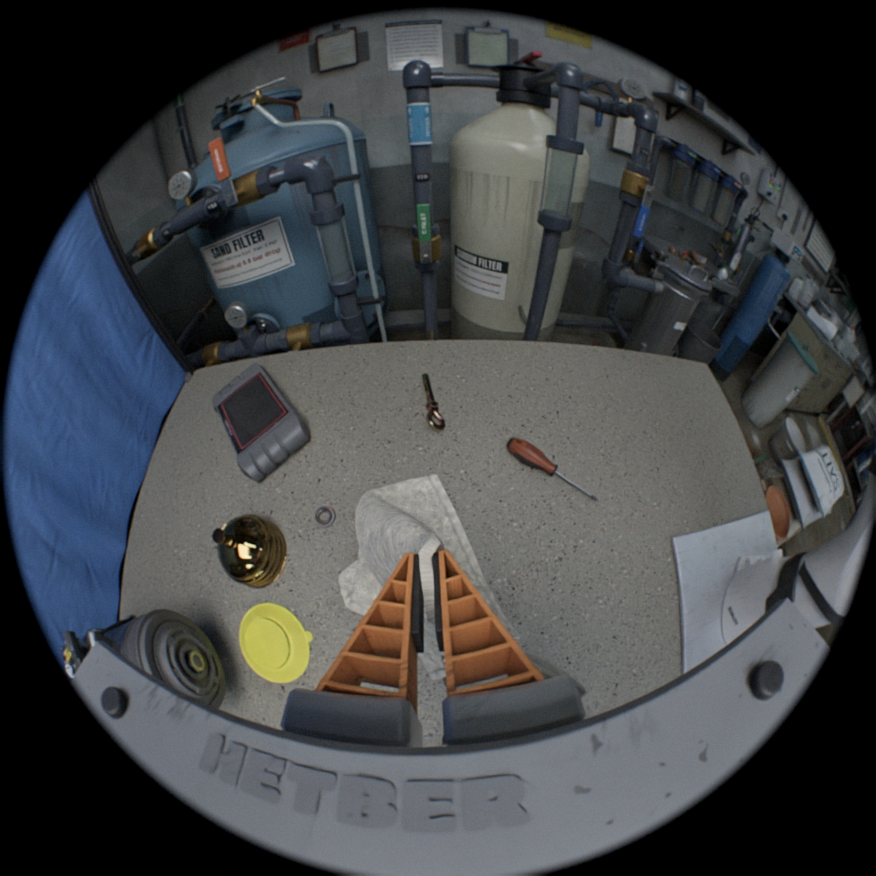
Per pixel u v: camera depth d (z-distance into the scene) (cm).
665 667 24.3
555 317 93.5
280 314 77.8
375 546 18.7
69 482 20.9
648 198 41.8
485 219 62.0
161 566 32.1
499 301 82.6
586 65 31.2
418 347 52.9
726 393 145.0
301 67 33.0
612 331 169.3
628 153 66.9
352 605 29.6
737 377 154.4
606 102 30.0
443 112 65.9
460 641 6.4
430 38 28.9
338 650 28.8
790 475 78.9
